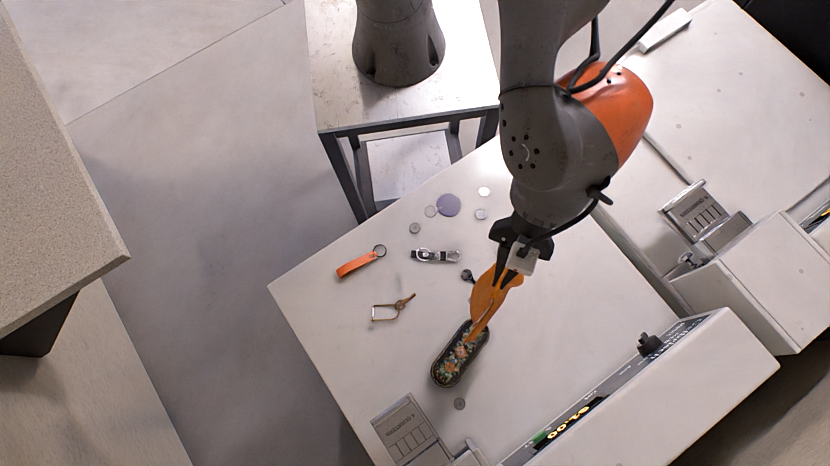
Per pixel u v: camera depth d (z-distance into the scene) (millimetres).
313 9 1227
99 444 1362
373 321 976
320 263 1020
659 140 1073
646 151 1087
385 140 1857
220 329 1891
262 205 2053
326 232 2009
